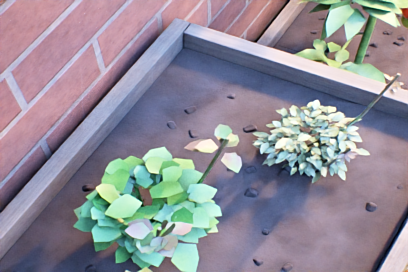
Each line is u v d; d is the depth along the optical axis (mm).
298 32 1335
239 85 882
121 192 703
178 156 830
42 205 790
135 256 695
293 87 880
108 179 690
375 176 815
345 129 775
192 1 957
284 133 780
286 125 780
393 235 777
